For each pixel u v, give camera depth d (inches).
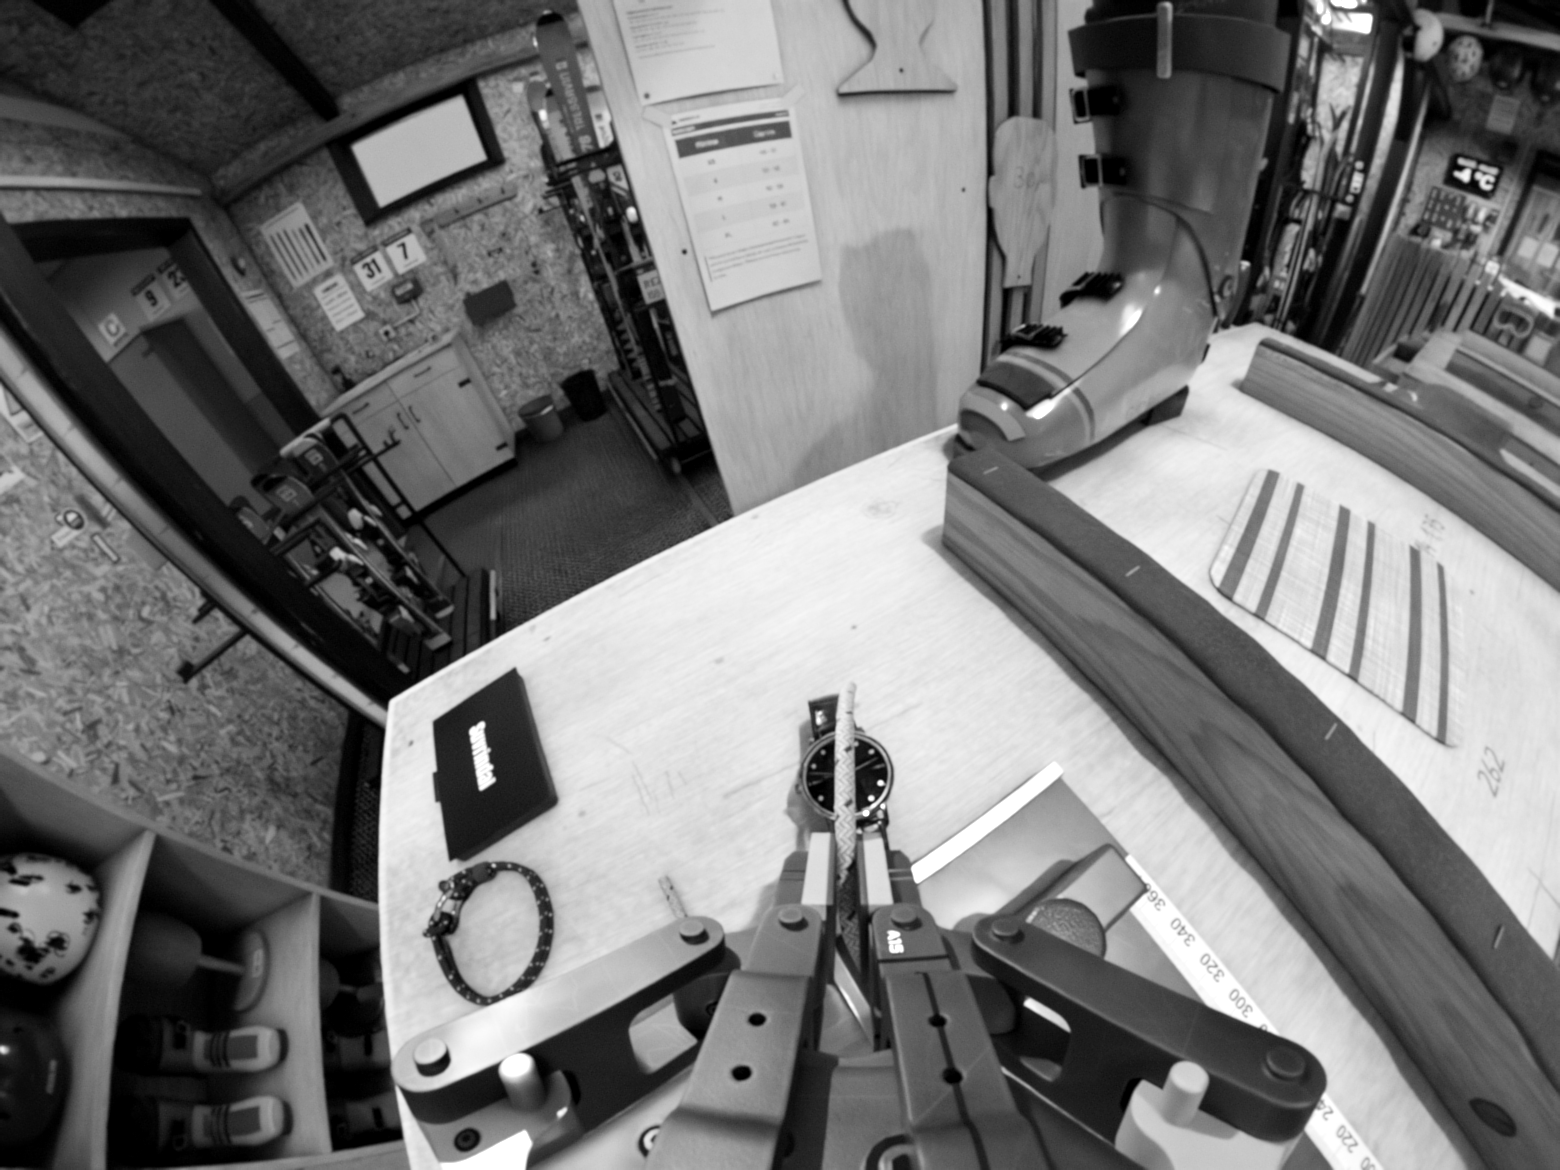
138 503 13.91
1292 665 8.18
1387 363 29.42
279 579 23.33
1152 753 7.91
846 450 37.36
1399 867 3.54
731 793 9.09
